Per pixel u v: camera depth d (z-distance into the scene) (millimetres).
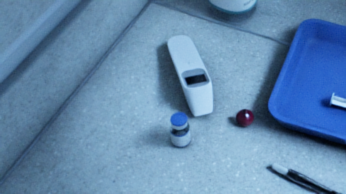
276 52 772
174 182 615
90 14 662
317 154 662
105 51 730
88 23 664
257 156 651
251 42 780
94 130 650
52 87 632
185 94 658
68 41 634
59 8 613
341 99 699
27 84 583
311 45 784
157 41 761
